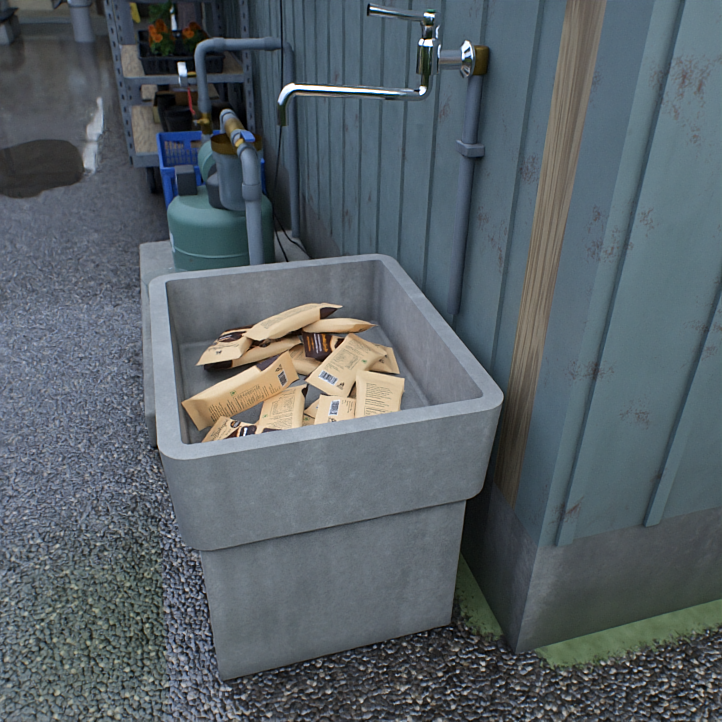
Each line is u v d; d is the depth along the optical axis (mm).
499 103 922
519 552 1053
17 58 6217
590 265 770
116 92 4991
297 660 1094
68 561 1267
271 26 2482
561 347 853
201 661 1099
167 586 1224
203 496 844
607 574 1079
